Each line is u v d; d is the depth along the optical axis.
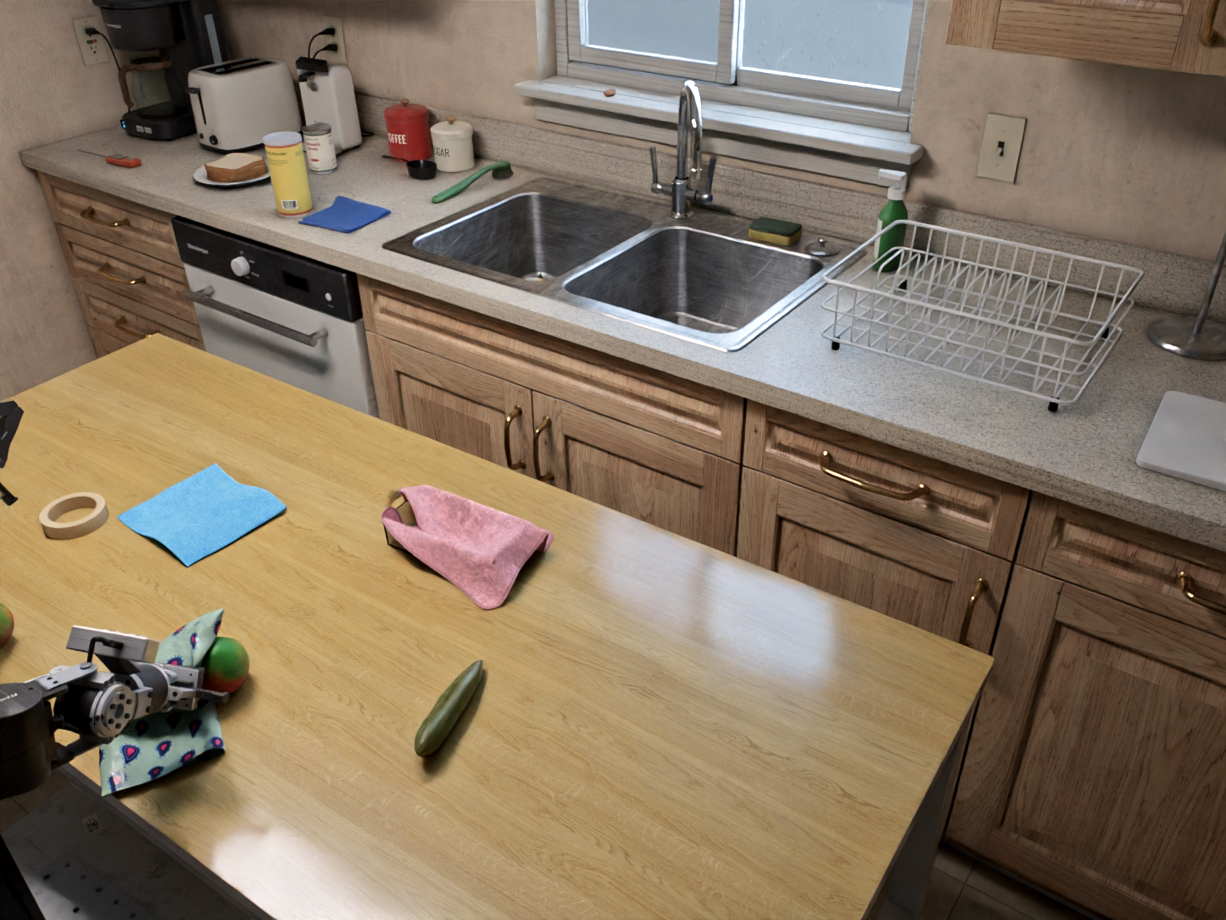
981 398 1.562
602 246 2.318
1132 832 1.623
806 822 1.156
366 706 1.311
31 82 2.675
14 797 2.092
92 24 2.749
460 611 1.459
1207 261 1.734
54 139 2.767
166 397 1.982
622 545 1.579
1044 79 1.767
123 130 2.850
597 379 1.862
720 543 1.867
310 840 1.146
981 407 1.540
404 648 1.398
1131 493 1.351
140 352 2.141
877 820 1.157
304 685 1.343
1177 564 1.383
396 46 2.613
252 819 1.170
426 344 2.104
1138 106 1.702
